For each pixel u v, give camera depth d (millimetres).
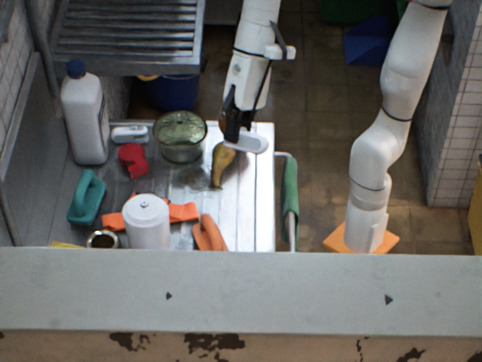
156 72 2074
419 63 1494
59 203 1955
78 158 2013
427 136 3227
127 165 2034
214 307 172
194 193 1992
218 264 179
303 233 3097
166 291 174
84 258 179
